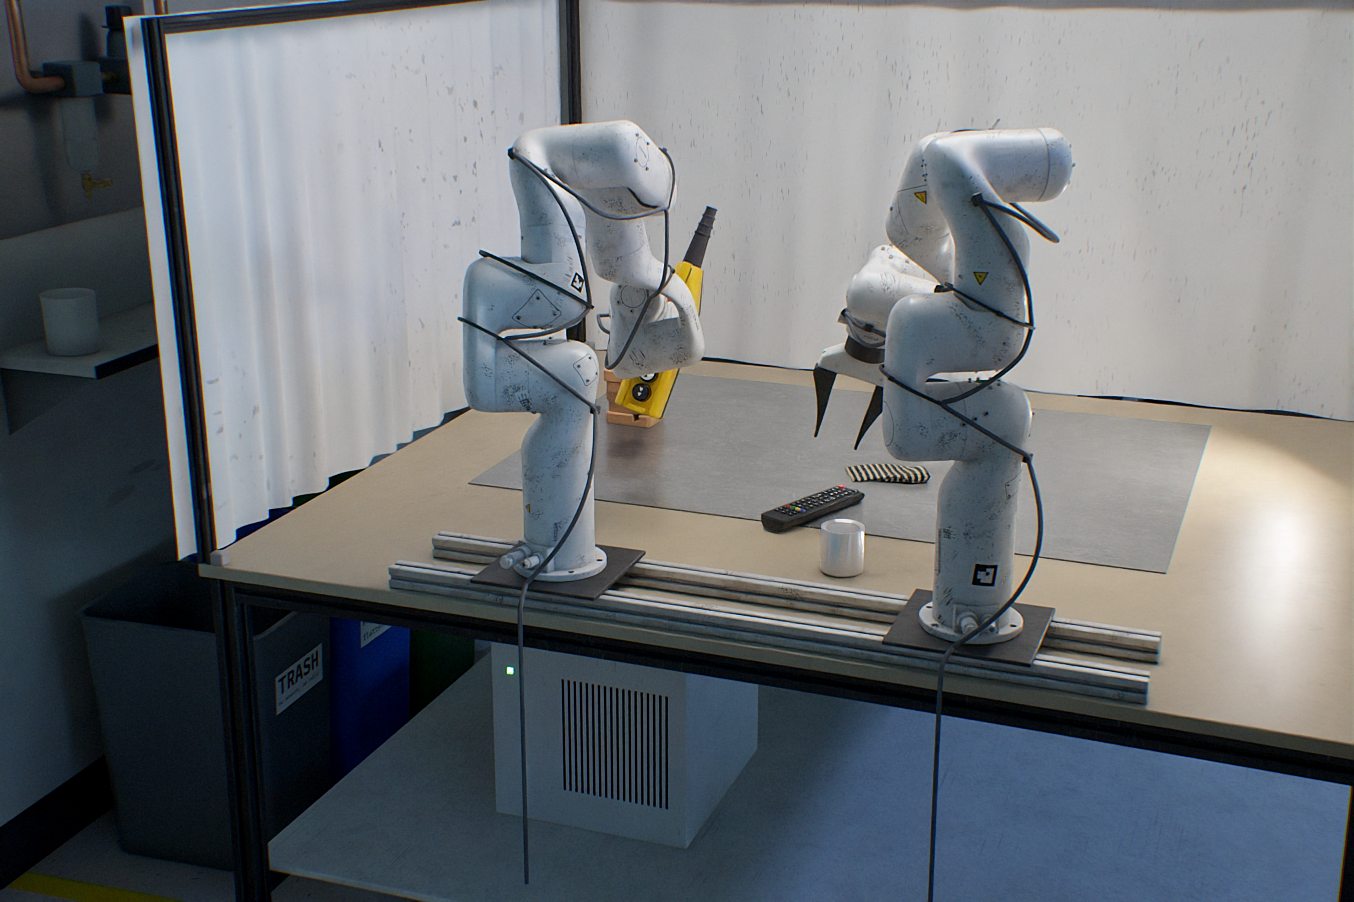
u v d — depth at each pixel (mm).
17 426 2878
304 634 2988
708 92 3347
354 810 2762
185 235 2294
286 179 2560
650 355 2497
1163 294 3166
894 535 2534
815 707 3105
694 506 2652
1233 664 2126
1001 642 2092
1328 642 2191
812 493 2711
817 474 2801
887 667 2108
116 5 2933
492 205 3182
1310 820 2754
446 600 2307
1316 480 2788
